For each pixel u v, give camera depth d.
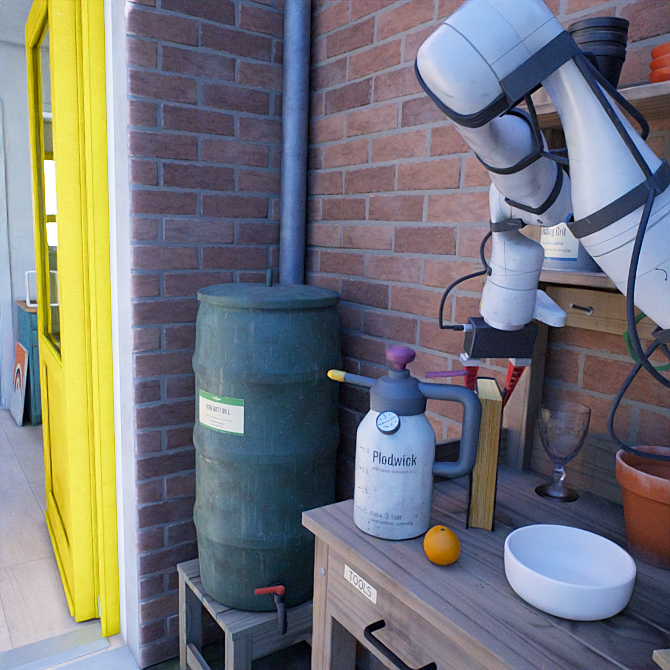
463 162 1.348
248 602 1.559
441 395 0.888
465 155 1.342
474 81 0.495
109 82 1.706
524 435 1.183
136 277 1.664
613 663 0.654
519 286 0.833
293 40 1.730
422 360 1.498
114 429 1.905
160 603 1.857
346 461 1.793
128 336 1.714
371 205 1.619
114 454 1.916
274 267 1.899
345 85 1.680
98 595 2.057
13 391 4.268
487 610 0.742
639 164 0.487
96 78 1.719
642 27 1.004
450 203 1.387
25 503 2.925
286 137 1.779
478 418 0.879
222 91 1.719
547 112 0.955
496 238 0.824
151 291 1.693
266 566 1.534
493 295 0.853
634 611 0.749
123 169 1.651
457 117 0.522
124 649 1.942
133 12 1.554
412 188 1.484
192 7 1.637
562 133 1.106
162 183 1.664
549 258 0.996
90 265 1.786
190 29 1.641
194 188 1.718
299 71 1.745
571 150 0.532
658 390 1.023
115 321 1.814
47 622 2.058
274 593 1.519
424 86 0.541
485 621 0.720
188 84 1.662
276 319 1.440
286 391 1.466
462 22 0.496
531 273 0.827
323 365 1.511
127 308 1.704
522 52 0.490
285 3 1.732
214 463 1.525
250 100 1.771
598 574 0.806
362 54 1.608
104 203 1.783
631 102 0.858
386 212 1.571
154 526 1.810
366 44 1.591
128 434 1.781
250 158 1.798
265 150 1.821
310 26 1.757
